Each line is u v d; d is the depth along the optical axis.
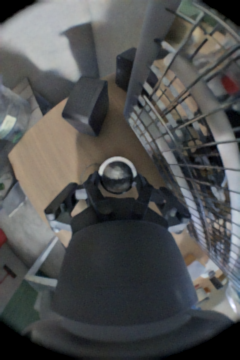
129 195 0.199
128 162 0.168
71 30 0.235
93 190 0.107
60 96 0.787
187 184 0.097
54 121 0.177
